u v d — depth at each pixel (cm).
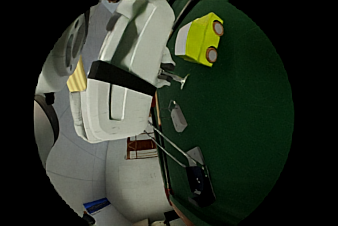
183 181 24.1
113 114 5.9
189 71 18.5
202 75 14.1
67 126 53.0
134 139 228.7
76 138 70.4
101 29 65.5
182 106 25.1
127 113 6.9
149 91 7.9
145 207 89.8
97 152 127.4
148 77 7.2
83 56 62.1
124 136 7.6
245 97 6.1
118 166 155.7
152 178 152.8
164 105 48.1
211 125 13.2
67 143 47.2
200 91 15.7
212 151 12.5
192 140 20.0
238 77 6.5
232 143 8.3
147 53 5.6
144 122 9.5
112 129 6.0
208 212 7.0
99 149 139.5
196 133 18.2
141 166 172.0
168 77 11.1
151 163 183.4
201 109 16.0
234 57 5.8
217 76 10.3
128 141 217.5
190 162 19.3
